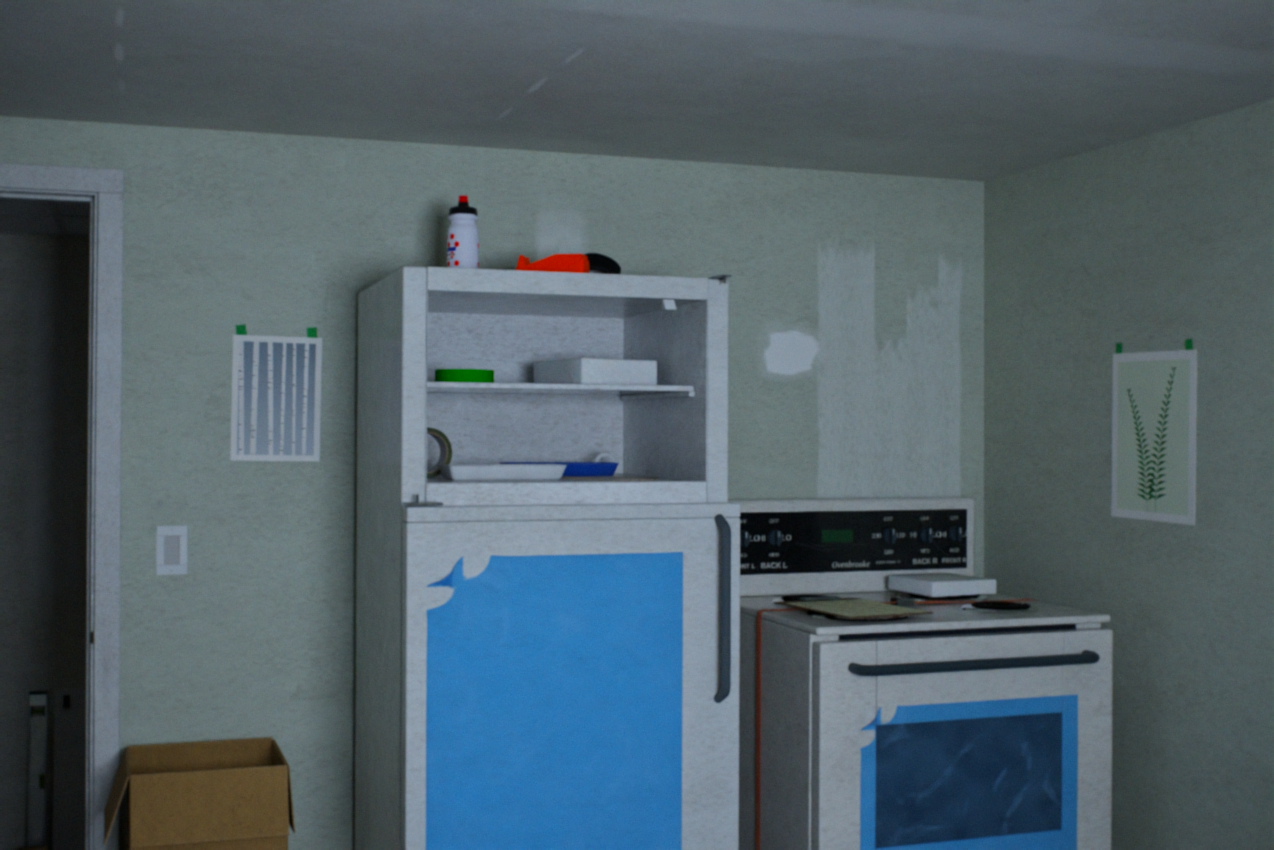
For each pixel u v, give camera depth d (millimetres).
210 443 3480
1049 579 3848
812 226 3989
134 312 3428
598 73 2924
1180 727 3357
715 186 3899
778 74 2924
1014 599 3717
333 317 3575
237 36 2654
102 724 3383
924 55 2767
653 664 3038
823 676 3162
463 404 3562
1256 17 2490
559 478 3216
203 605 3471
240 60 2828
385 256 3617
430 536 2893
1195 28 2563
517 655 2946
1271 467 3095
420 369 2957
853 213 4029
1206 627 3279
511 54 2778
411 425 2950
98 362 3388
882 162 3877
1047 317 3867
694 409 3224
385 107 3242
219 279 3490
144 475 3432
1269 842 3086
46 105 3225
